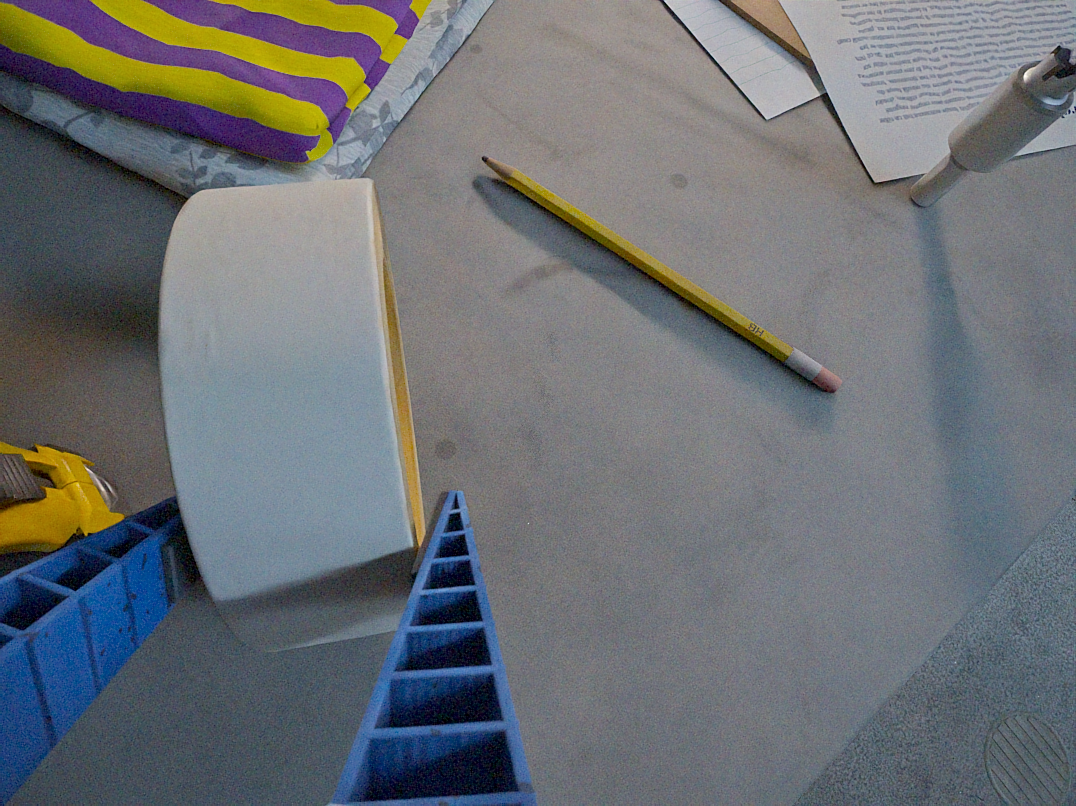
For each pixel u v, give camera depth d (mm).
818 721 202
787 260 261
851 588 218
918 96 303
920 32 317
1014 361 259
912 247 272
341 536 108
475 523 210
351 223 116
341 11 248
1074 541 1061
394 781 71
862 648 212
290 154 218
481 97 271
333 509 106
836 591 217
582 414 227
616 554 212
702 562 215
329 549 109
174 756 177
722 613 210
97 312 218
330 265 110
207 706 183
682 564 214
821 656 209
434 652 89
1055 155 303
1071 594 1028
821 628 212
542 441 222
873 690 207
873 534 226
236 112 215
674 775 192
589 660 200
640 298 247
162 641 187
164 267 107
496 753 72
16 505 153
